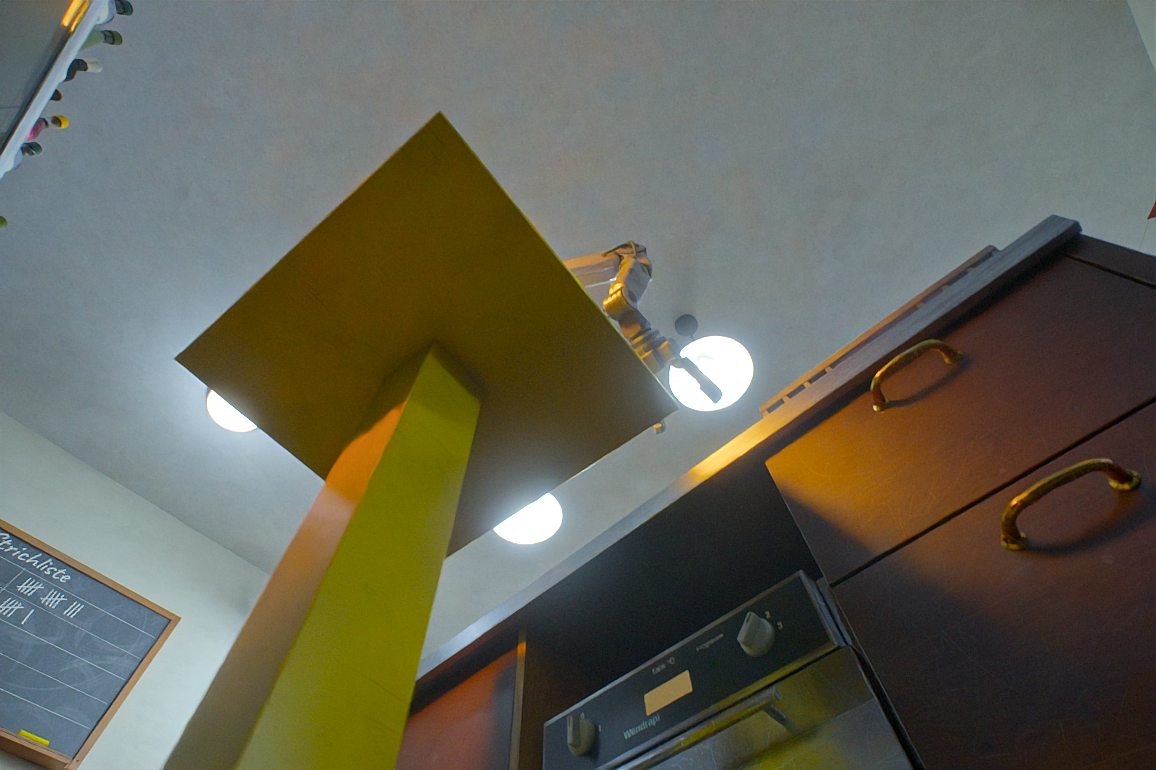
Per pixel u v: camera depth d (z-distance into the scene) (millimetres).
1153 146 2002
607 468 2593
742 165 2007
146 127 1919
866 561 595
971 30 1832
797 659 619
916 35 1836
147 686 2190
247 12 1776
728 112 1929
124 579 2359
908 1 1793
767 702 568
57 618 2103
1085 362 572
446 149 665
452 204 694
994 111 1942
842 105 1925
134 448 2499
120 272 2142
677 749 601
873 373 752
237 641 427
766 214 2086
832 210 2084
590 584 934
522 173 2007
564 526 2744
